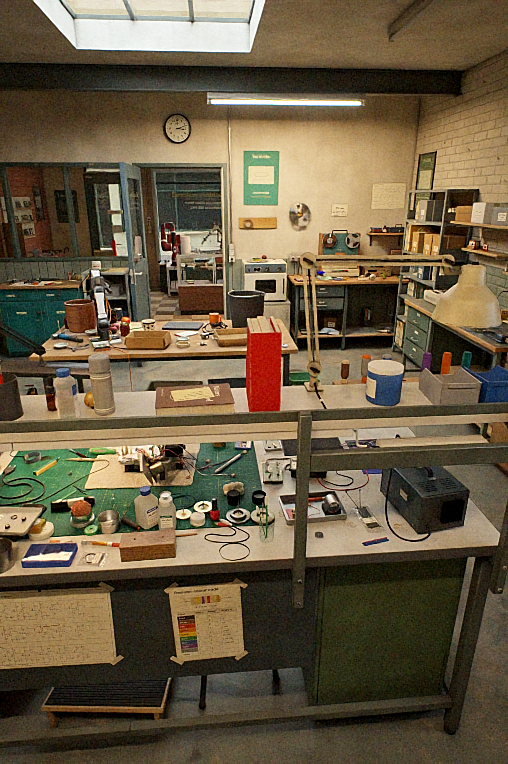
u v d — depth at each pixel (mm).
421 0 2904
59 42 3765
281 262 5739
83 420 1152
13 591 1378
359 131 5694
